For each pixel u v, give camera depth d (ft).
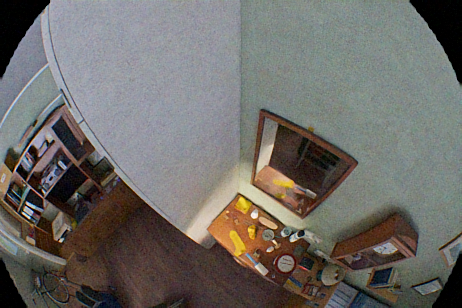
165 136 1.546
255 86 1.891
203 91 1.600
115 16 0.449
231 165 3.270
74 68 0.475
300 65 1.284
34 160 2.093
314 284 3.395
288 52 1.259
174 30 0.887
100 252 5.555
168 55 1.024
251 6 1.029
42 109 1.999
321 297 3.129
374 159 1.267
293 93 1.592
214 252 6.048
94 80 0.668
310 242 3.626
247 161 3.270
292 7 0.814
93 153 4.862
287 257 3.233
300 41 1.077
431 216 0.621
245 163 3.376
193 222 3.307
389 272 1.482
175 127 1.590
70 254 4.958
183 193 2.400
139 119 1.189
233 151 2.996
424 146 0.606
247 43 1.469
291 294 4.677
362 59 0.764
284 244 3.647
